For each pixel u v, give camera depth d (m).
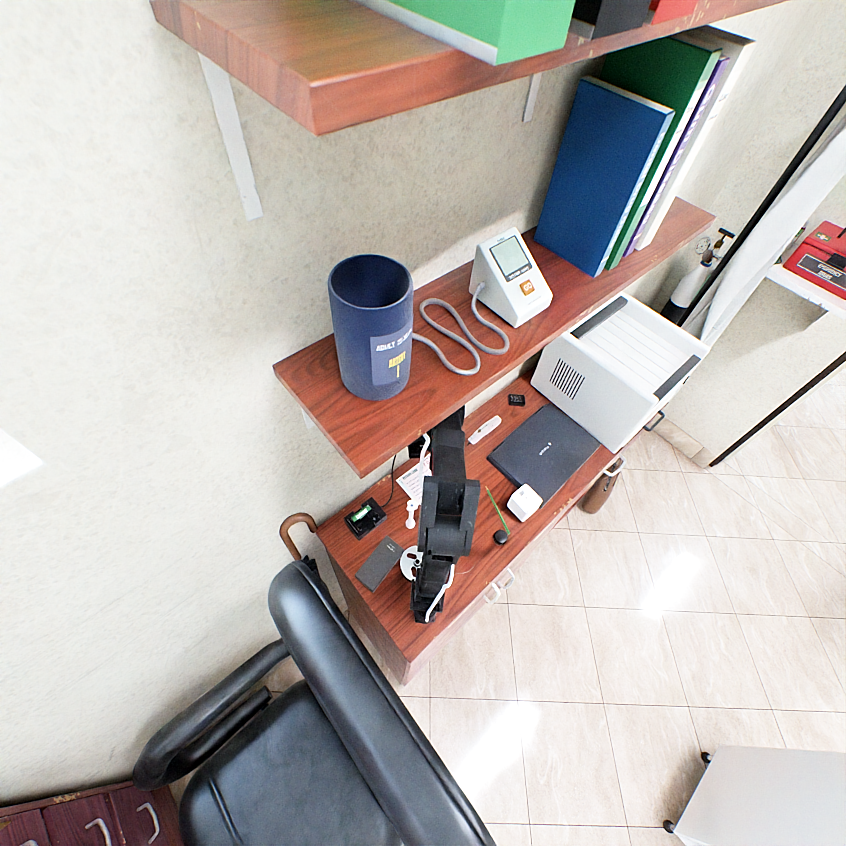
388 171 0.486
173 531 0.636
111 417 0.447
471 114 0.515
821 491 2.048
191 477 0.588
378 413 0.520
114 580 0.616
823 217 1.308
